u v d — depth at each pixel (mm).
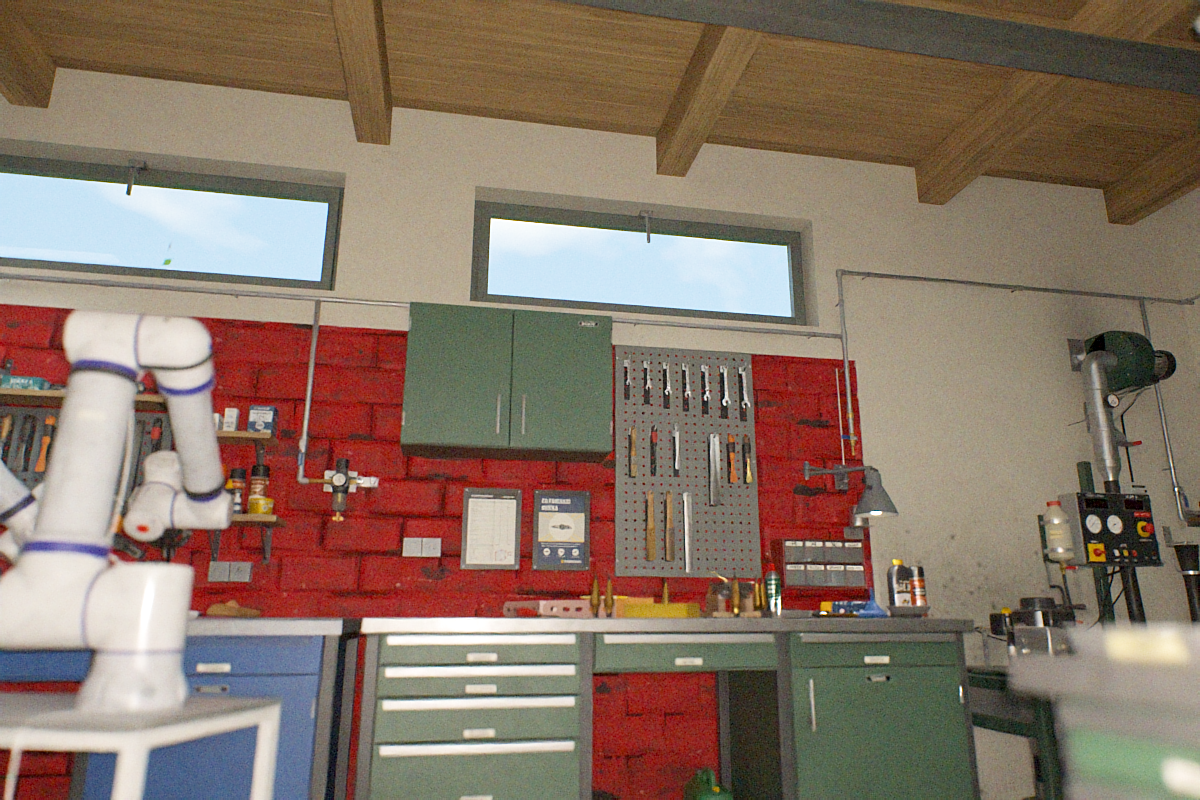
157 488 2217
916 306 3842
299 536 3043
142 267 3266
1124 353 3649
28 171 3291
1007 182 4145
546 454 3155
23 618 1571
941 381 3762
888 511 3006
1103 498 3154
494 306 3425
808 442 3553
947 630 2688
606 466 3348
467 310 3122
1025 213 4116
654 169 3753
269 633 2310
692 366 3509
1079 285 4065
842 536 3472
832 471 3216
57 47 3207
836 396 3649
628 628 2484
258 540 3010
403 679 2354
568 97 3511
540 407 3079
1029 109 3259
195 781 2192
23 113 3244
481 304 3416
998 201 4102
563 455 3174
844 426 3618
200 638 2256
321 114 3496
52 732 1419
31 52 3120
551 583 3181
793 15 2594
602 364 3174
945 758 2607
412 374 3015
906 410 3686
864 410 3643
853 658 2635
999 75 3361
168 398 1952
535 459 3256
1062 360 3927
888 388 3697
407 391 2995
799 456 3536
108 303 3119
